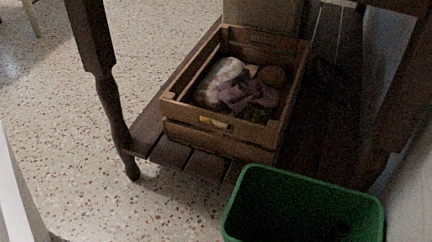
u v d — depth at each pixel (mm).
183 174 994
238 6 1009
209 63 1016
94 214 891
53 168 1009
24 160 1032
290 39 971
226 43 1050
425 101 420
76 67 1423
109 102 736
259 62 1077
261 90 941
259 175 613
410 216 431
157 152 839
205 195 939
